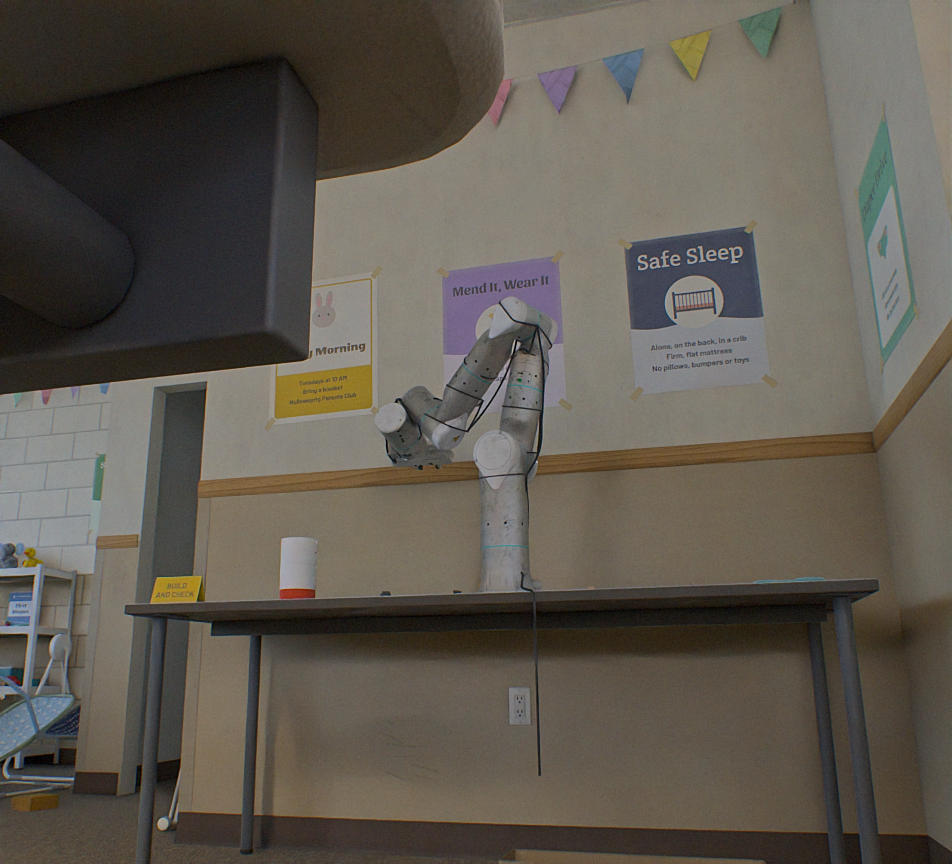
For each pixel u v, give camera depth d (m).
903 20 1.970
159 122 0.218
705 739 2.558
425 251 3.228
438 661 2.823
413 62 0.220
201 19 0.204
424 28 0.208
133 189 0.214
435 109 0.238
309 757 2.852
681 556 2.710
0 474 6.241
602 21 3.287
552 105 3.248
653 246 2.997
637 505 2.786
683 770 2.551
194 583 2.377
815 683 2.426
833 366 2.737
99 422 6.127
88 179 0.219
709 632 2.631
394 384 3.121
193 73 0.222
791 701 2.524
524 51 3.343
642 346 2.915
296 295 0.208
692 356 2.862
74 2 0.198
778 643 2.573
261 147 0.207
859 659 2.505
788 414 2.735
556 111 3.237
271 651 2.982
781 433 2.726
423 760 2.755
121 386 4.683
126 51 0.214
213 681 3.009
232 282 0.199
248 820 2.744
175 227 0.207
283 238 0.203
